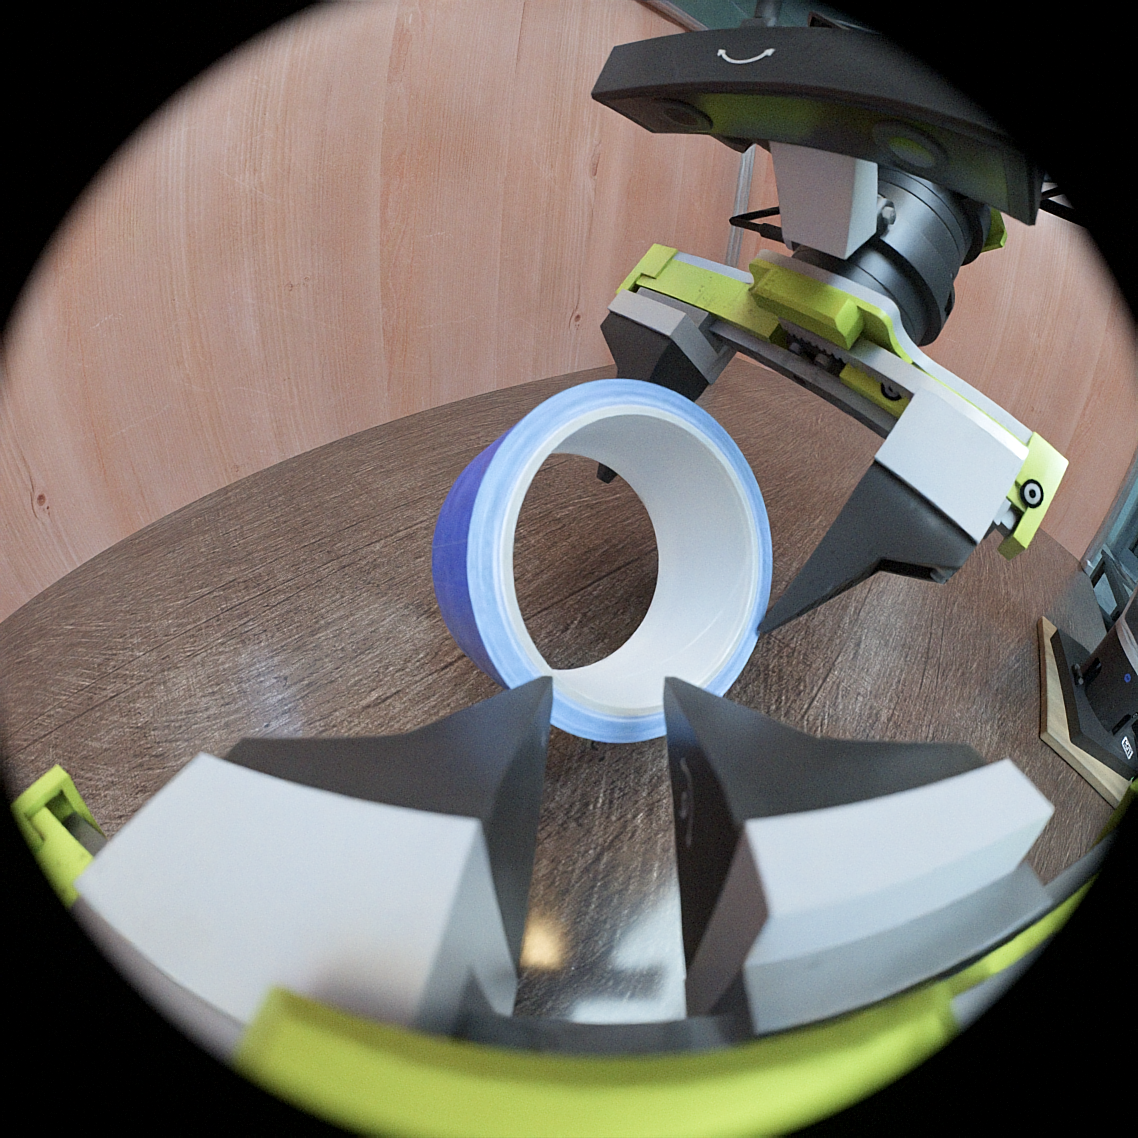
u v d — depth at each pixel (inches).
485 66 10.43
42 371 6.09
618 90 3.10
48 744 5.25
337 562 11.85
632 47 2.72
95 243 5.47
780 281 4.44
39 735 5.25
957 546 3.45
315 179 10.20
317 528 12.90
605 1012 4.62
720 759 2.03
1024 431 3.16
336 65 7.11
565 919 5.93
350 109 8.95
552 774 8.06
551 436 4.14
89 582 9.66
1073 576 15.49
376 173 11.57
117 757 6.05
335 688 8.89
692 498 5.94
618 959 5.39
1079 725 7.01
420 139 11.60
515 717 2.76
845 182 2.83
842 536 4.41
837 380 4.92
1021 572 14.86
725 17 35.27
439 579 5.09
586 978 5.11
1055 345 13.96
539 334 22.01
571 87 13.26
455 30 8.31
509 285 19.00
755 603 5.34
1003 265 14.41
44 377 6.26
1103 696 6.90
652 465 6.00
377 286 14.77
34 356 5.53
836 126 2.08
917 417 3.75
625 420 4.78
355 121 9.46
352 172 10.94
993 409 3.43
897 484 3.94
